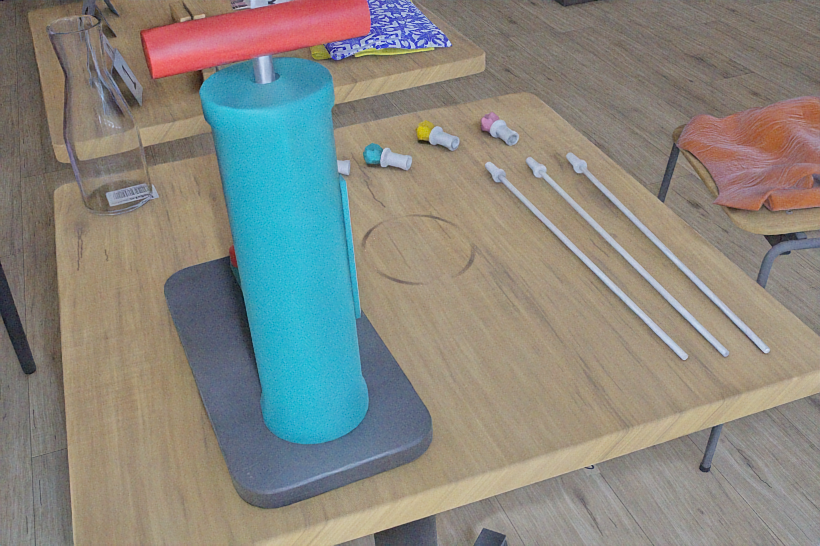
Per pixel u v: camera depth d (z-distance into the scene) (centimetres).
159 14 156.9
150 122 120.8
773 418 173.8
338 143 112.5
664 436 71.7
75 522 65.6
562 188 100.4
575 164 102.3
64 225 100.1
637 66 314.4
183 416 74.0
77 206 103.5
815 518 154.0
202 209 101.2
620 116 283.4
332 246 60.5
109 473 69.3
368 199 100.9
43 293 222.6
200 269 87.4
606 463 167.1
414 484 66.7
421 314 83.3
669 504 158.5
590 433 69.9
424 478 67.1
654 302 82.7
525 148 108.5
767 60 312.6
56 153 118.0
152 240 96.5
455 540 154.9
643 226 91.7
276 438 68.2
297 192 56.8
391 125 115.7
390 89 130.1
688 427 72.1
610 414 71.4
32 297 221.5
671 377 74.5
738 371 74.6
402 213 98.0
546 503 160.3
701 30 338.5
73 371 79.5
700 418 72.0
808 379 74.1
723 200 149.6
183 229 98.0
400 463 67.4
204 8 158.0
